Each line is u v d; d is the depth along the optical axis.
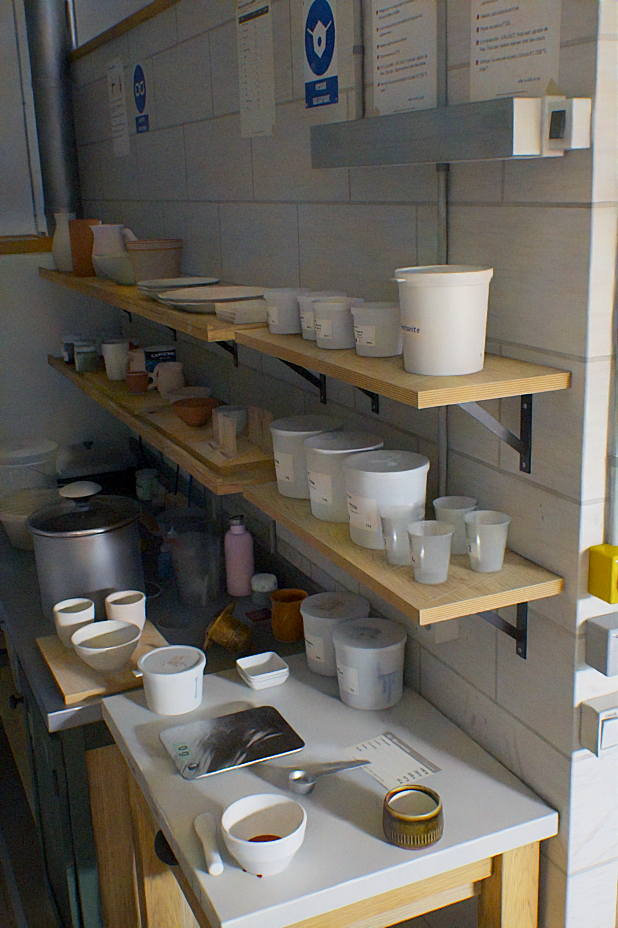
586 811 1.566
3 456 3.063
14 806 3.203
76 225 3.130
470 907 1.889
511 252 1.489
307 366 1.619
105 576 2.325
